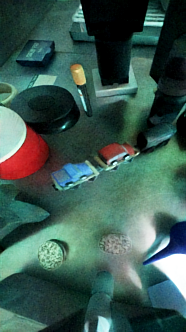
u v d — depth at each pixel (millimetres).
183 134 194
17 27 268
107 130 206
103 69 195
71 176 134
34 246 158
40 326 123
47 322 98
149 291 133
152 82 234
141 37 252
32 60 246
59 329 60
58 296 126
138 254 151
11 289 120
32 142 152
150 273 145
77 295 134
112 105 222
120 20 136
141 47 265
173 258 149
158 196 171
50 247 148
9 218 115
